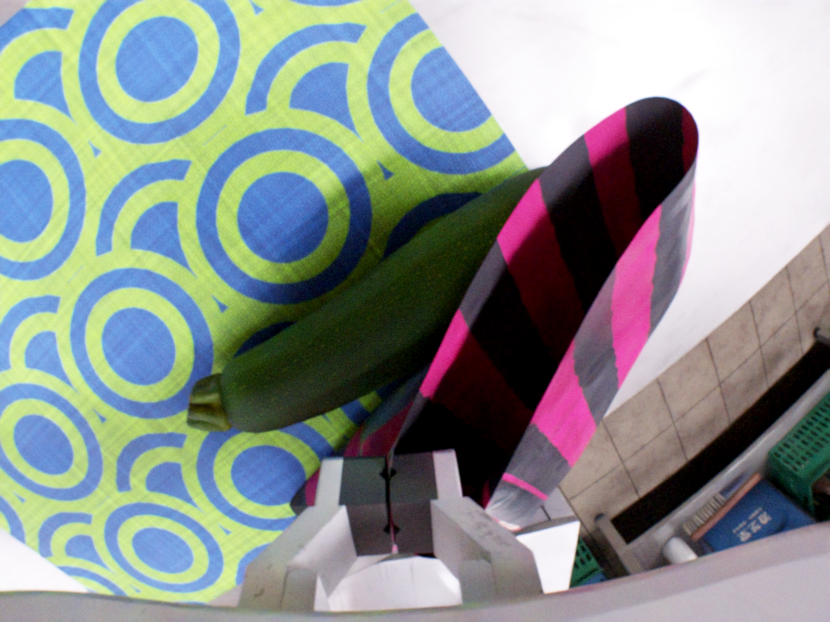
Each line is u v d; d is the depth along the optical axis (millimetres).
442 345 112
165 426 213
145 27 159
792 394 1471
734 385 1382
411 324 173
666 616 57
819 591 56
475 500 113
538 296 155
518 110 200
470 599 72
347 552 99
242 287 201
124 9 155
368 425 146
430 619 63
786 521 1125
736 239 240
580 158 130
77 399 201
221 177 186
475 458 191
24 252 176
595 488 1388
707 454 1453
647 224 110
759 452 1247
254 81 176
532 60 194
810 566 59
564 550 560
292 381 178
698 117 215
